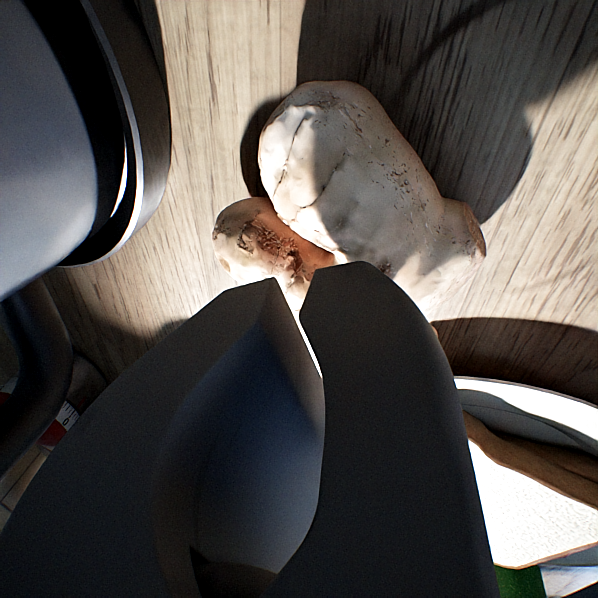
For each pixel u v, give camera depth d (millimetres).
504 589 296
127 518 54
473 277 170
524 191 141
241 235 151
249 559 80
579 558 260
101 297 269
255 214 151
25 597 51
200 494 70
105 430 70
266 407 92
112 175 163
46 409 190
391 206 121
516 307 173
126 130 154
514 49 116
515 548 236
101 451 66
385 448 50
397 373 60
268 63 140
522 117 127
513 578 301
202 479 71
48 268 170
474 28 116
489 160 138
